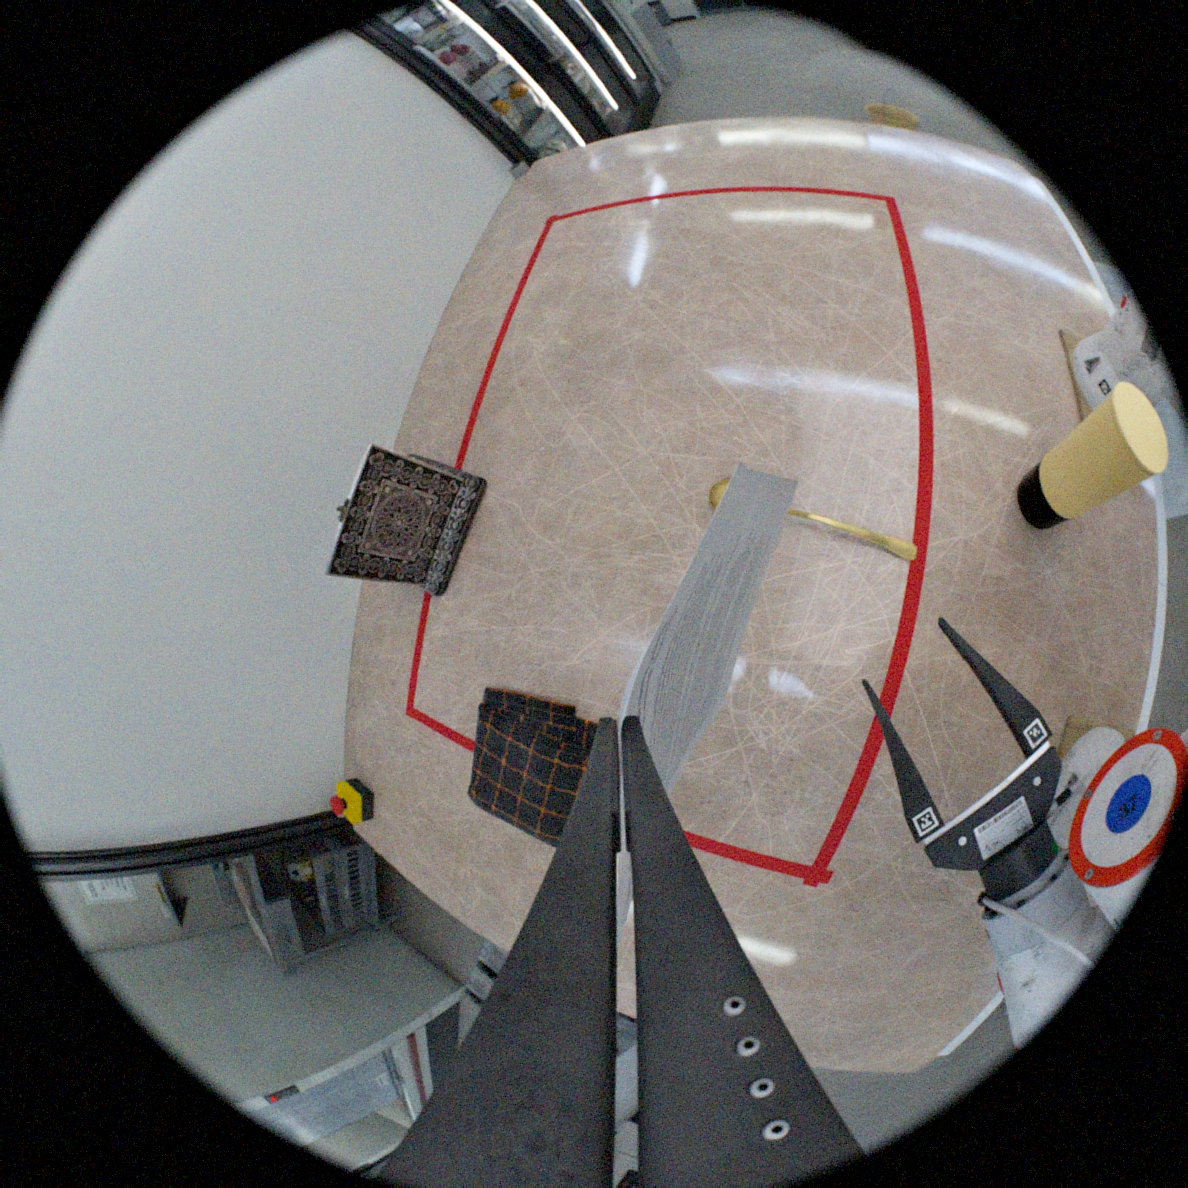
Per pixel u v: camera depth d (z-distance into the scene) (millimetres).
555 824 498
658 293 512
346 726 774
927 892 295
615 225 559
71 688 249
